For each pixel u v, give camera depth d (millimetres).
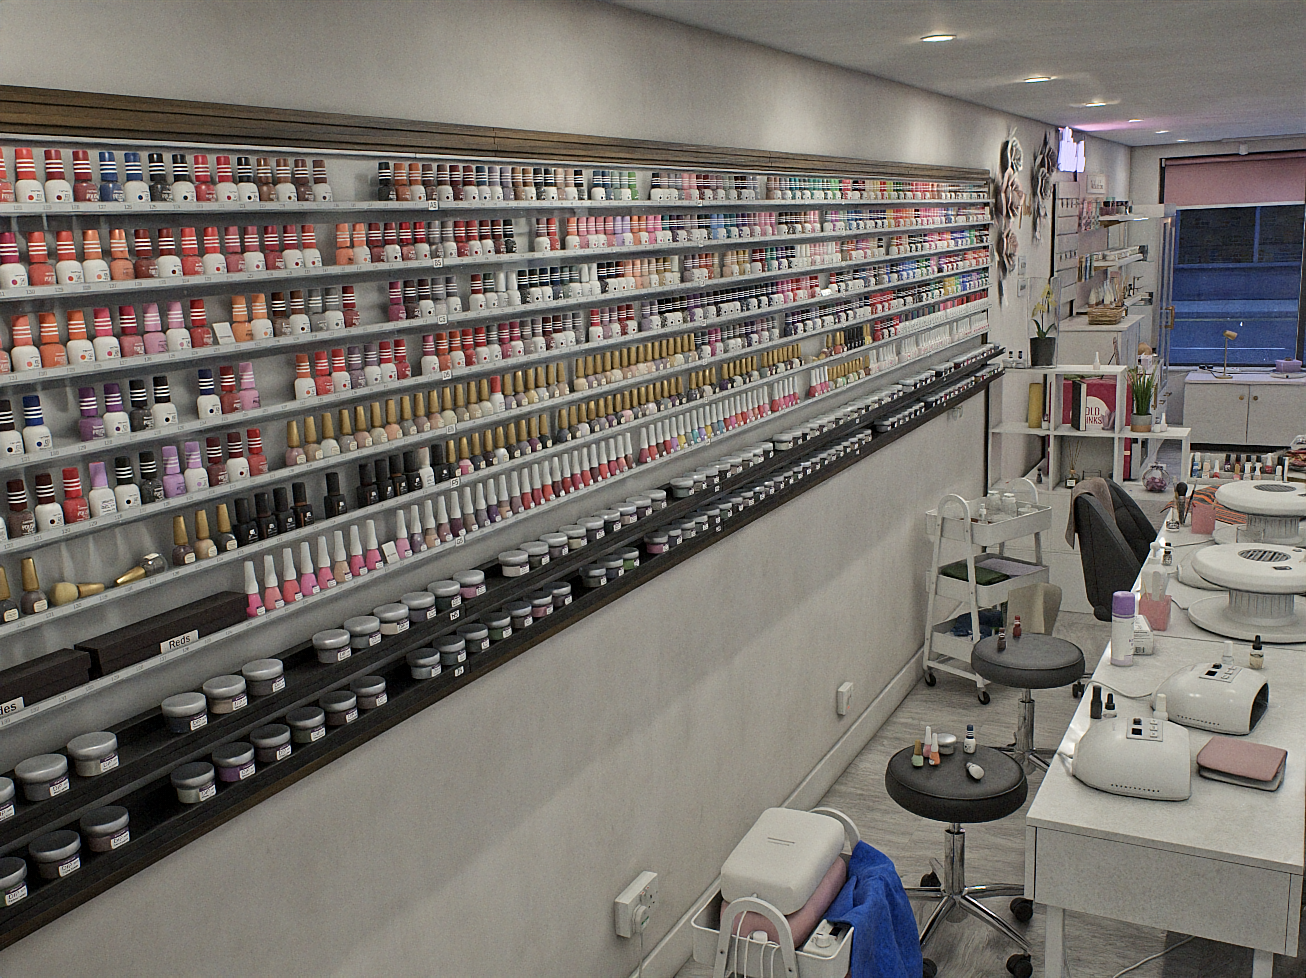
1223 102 5771
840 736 4178
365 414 1951
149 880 1643
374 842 2049
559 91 2401
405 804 2115
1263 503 3784
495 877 2375
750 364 3209
